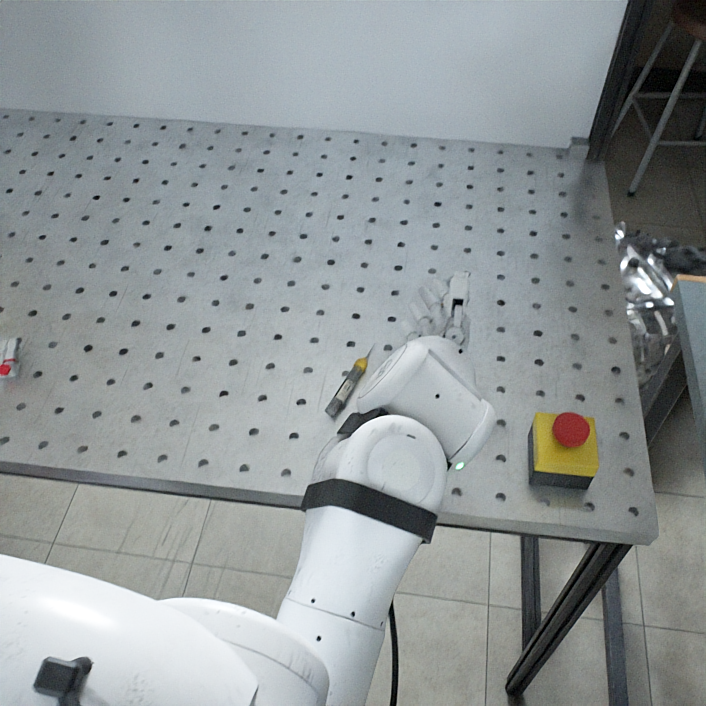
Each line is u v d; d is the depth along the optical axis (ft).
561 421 2.589
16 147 4.074
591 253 3.515
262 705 0.862
